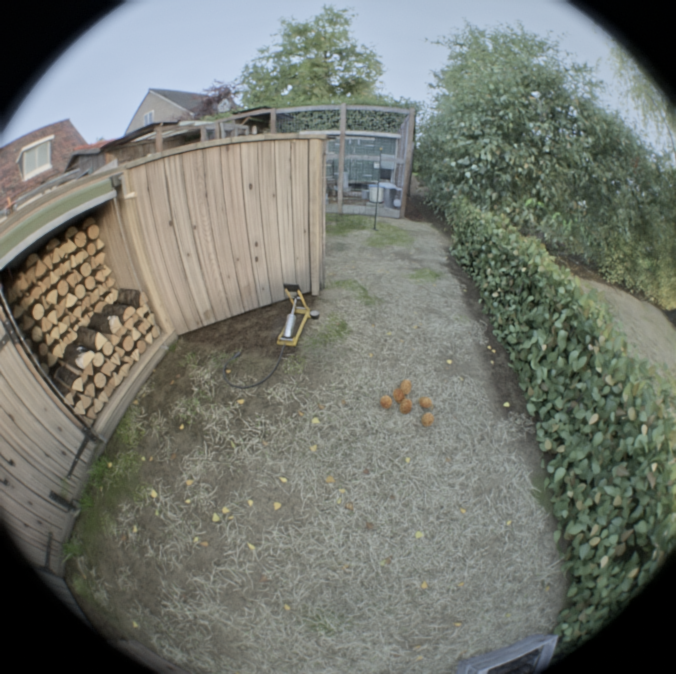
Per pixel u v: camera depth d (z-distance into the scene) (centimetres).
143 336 106.2
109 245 89.8
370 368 122.2
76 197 41.4
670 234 158.3
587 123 131.1
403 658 20.7
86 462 52.7
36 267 43.2
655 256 195.9
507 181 214.5
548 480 67.8
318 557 55.2
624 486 27.6
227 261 126.6
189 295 122.9
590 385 59.1
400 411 101.9
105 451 64.7
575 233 272.7
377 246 258.7
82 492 44.6
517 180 222.7
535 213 258.9
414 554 55.5
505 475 75.7
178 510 59.2
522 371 116.0
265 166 107.6
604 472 42.4
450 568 49.2
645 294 268.5
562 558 36.0
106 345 78.0
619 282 265.4
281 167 112.7
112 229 83.5
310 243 149.9
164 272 106.8
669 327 167.7
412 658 20.0
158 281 107.0
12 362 22.9
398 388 107.0
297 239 144.7
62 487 33.7
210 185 97.5
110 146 257.9
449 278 207.2
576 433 67.5
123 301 99.3
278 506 68.4
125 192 63.3
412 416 99.9
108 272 93.3
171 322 123.5
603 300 206.2
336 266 212.7
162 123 254.9
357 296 175.7
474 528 60.2
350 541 59.9
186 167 84.7
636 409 35.5
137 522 49.0
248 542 56.1
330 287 182.4
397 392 105.2
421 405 103.4
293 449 87.1
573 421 71.9
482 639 20.3
